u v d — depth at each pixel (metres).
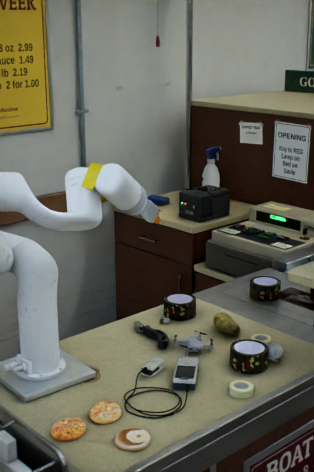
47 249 3.384
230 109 3.445
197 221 3.127
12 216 3.179
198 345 1.875
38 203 1.491
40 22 3.095
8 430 1.546
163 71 3.642
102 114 3.436
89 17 3.269
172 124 3.762
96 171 1.534
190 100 3.571
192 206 3.132
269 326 2.054
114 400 1.655
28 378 1.715
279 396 1.630
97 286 3.646
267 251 2.806
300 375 1.769
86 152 3.419
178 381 1.693
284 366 1.815
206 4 3.746
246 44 4.018
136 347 1.924
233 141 3.475
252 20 4.010
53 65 3.193
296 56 4.342
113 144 3.521
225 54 3.921
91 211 1.518
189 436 1.464
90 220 1.521
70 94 3.287
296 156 3.208
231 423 1.526
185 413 1.599
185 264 3.152
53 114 3.235
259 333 2.008
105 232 3.606
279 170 3.296
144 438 1.487
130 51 3.471
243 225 3.047
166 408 1.620
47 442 1.380
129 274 3.457
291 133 3.204
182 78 3.741
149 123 3.652
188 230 3.071
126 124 3.550
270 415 1.621
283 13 4.177
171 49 3.647
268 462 1.658
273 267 2.552
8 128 3.098
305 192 3.210
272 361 1.842
